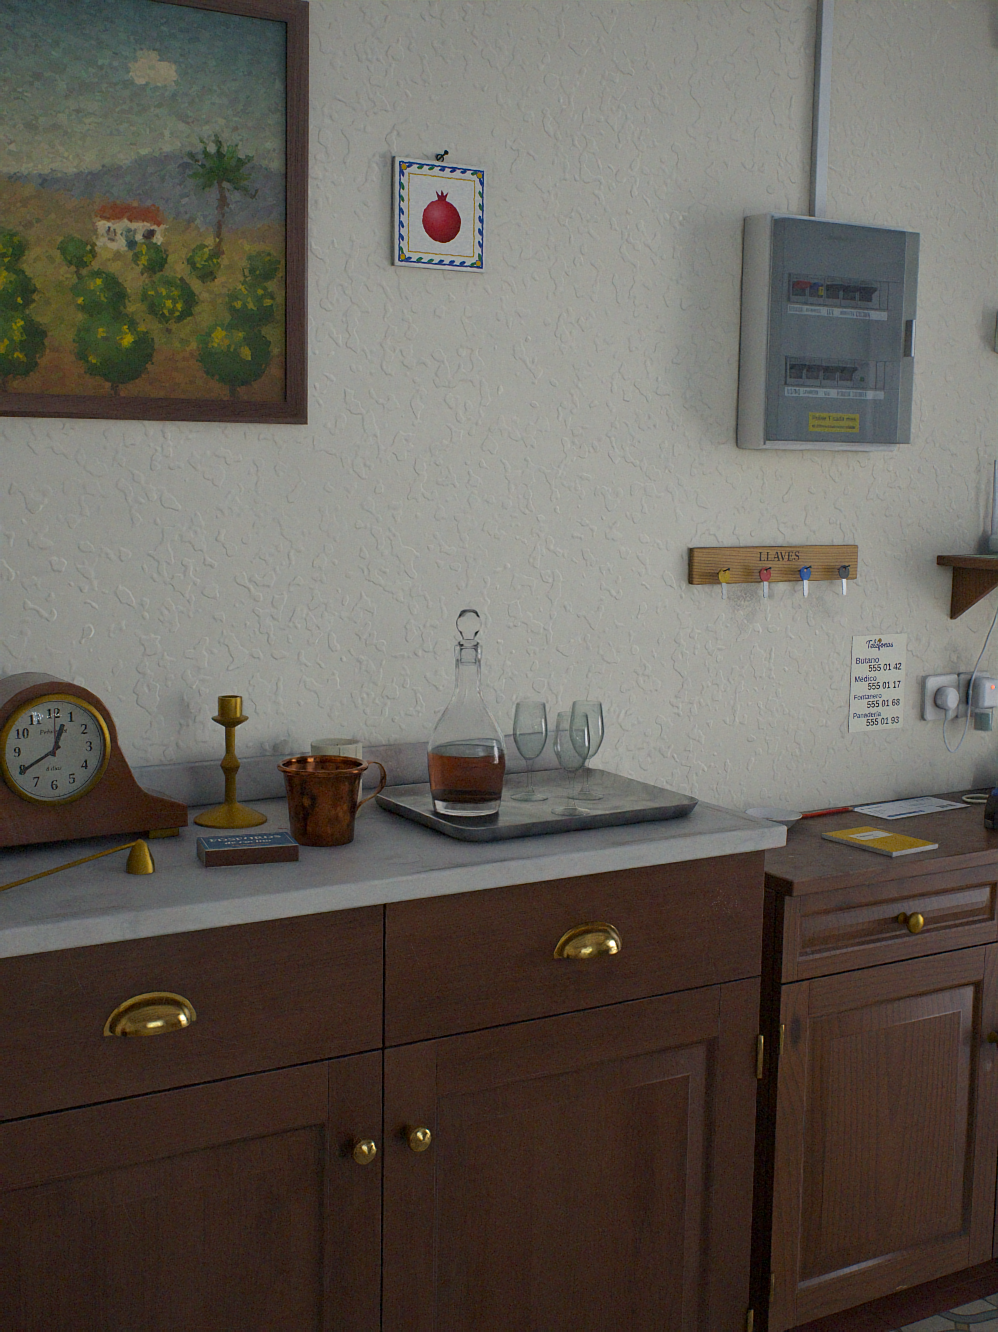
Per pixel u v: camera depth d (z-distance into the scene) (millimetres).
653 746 2666
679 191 2568
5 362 2057
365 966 1902
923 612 2949
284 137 2213
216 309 2192
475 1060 1998
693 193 2582
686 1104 2183
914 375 2872
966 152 2876
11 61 2018
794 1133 2459
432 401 2384
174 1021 1759
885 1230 2587
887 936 2524
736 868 2180
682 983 2154
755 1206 2485
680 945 2145
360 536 2348
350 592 2350
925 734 2986
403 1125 1954
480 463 2437
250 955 1824
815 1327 2681
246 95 2179
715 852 2128
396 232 2311
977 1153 2679
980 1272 2873
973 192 2895
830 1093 2490
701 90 2568
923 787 2999
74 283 2090
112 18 2076
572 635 2558
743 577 2705
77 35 2056
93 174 2087
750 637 2746
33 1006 1702
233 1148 1849
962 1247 2686
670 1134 2174
